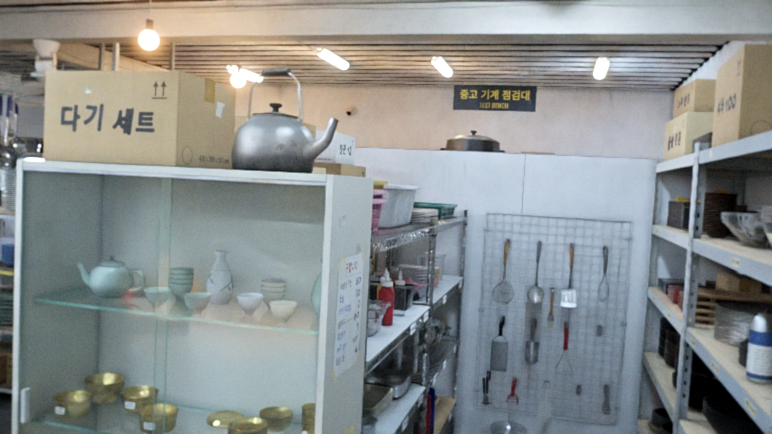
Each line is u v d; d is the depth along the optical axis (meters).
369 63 5.311
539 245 3.637
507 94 4.280
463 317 3.872
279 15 3.653
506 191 3.784
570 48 4.357
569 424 3.737
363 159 3.995
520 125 6.176
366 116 6.554
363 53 4.911
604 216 3.652
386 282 2.385
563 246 3.713
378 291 2.401
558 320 3.734
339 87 6.615
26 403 1.743
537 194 3.740
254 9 3.690
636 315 3.626
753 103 1.971
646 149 5.900
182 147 1.652
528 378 3.783
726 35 3.110
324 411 1.547
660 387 2.943
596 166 3.653
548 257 3.736
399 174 3.941
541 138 6.131
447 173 3.867
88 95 1.700
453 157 3.855
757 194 3.190
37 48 4.097
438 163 3.879
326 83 6.592
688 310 2.500
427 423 3.114
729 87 2.157
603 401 3.685
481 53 4.681
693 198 2.484
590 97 6.008
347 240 1.636
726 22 3.081
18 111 4.591
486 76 5.632
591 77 5.401
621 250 3.635
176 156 1.631
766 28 3.038
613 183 3.634
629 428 3.654
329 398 1.577
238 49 4.998
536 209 3.744
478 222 3.831
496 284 3.816
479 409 3.866
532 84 5.920
